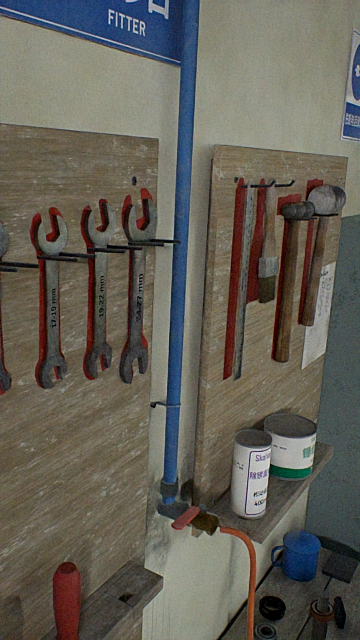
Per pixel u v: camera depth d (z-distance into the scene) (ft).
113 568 2.596
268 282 3.258
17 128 1.696
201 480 3.218
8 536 1.979
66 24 1.926
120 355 2.343
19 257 1.793
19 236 1.777
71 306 2.038
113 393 2.350
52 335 1.952
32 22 1.807
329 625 4.364
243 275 3.049
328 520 5.538
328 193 3.705
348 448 5.277
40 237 1.822
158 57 2.377
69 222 1.953
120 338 2.322
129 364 2.352
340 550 5.535
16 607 2.082
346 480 5.353
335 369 5.188
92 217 2.011
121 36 2.165
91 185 2.012
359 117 4.805
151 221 2.312
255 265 3.303
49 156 1.822
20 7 1.759
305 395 4.570
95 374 2.187
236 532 2.814
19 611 2.100
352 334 5.039
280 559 5.066
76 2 1.946
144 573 2.614
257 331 3.507
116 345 2.308
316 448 4.124
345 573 4.872
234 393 3.383
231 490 3.311
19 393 1.899
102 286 2.129
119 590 2.505
